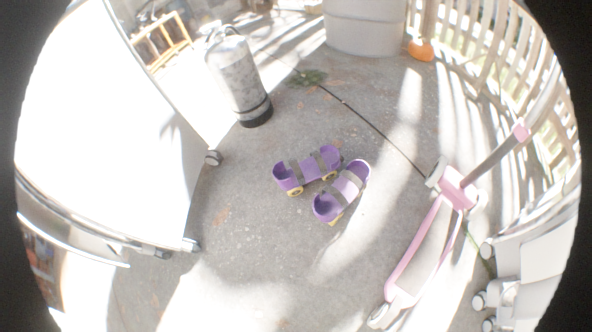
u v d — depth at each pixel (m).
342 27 0.856
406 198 0.532
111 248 0.326
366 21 0.740
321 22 1.456
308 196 0.600
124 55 0.225
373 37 0.828
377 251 0.476
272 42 1.307
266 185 0.647
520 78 0.376
